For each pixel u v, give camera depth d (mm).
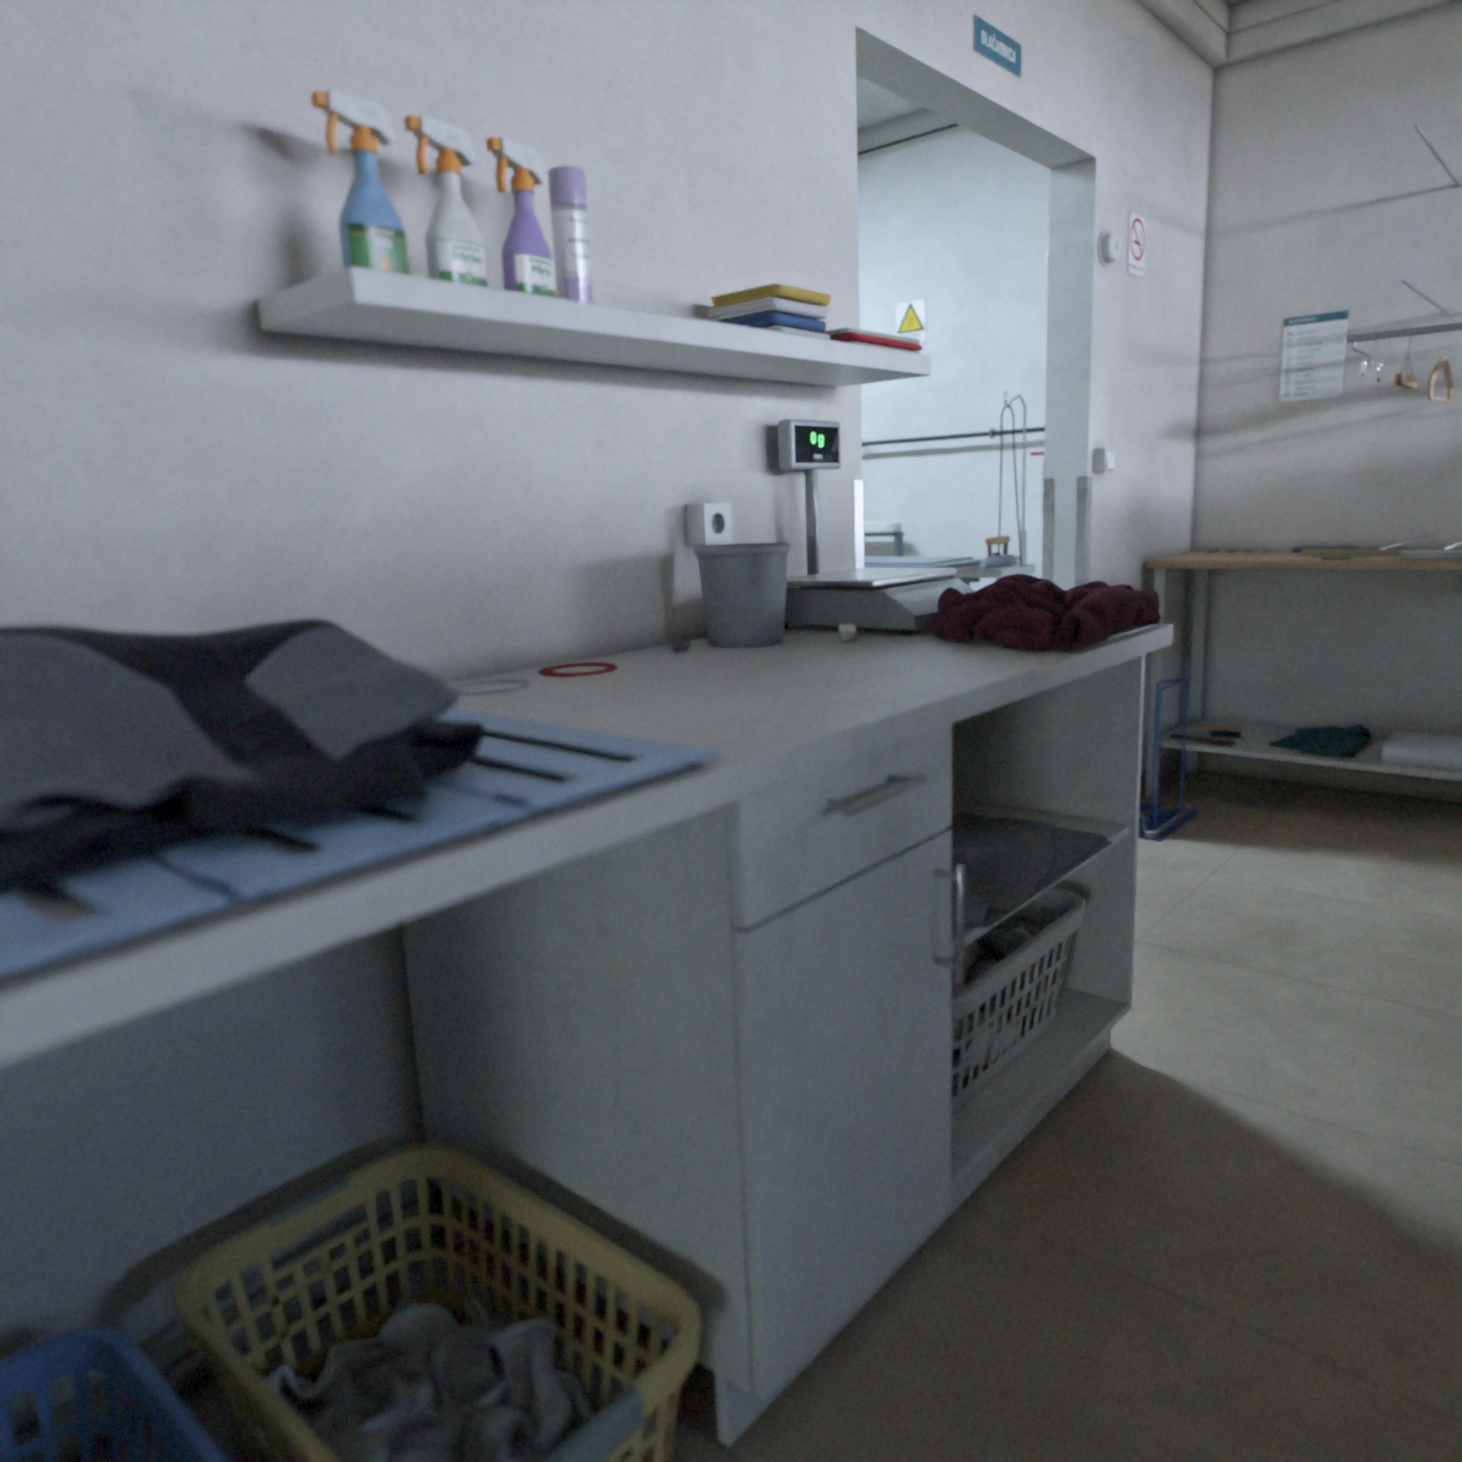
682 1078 1242
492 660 1706
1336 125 3665
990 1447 1297
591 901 1294
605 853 1259
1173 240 3752
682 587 2024
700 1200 1261
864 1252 1398
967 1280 1576
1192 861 3303
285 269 1389
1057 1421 1330
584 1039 1355
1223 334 4017
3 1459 1161
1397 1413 1321
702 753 1039
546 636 1785
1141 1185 1775
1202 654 4235
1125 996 2158
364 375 1488
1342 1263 1579
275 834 871
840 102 2237
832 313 2292
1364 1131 1897
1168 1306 1509
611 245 1804
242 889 704
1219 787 4103
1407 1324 1460
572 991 1354
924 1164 1503
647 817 956
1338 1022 2283
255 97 1338
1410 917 2814
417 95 1505
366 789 862
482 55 1578
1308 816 3702
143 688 924
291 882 719
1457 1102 1973
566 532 1794
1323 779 4061
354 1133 1603
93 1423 1207
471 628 1669
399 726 929
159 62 1251
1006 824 2063
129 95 1231
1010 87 2772
